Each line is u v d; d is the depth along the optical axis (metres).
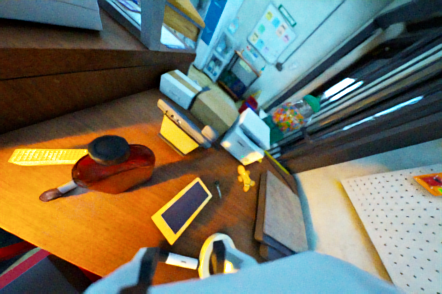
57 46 0.159
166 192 0.275
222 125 0.446
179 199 0.269
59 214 0.164
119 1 0.332
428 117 0.345
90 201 0.191
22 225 0.139
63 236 0.156
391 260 0.298
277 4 1.685
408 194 0.349
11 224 0.134
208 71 2.496
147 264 0.065
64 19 0.168
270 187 0.454
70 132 0.219
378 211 0.382
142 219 0.223
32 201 0.154
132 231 0.205
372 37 1.120
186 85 0.430
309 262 0.056
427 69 0.571
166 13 0.764
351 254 0.380
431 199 0.306
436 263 0.243
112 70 0.253
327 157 0.588
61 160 0.180
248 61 2.272
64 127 0.217
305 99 0.566
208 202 0.327
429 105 0.368
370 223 0.380
